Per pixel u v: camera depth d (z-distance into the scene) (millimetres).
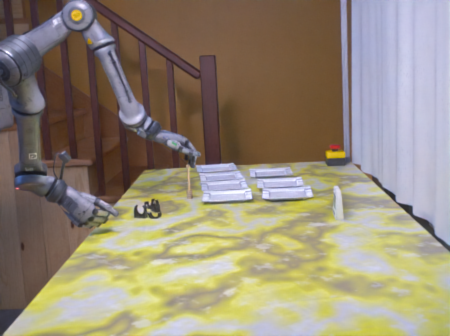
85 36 1938
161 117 4094
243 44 4002
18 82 1396
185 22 3994
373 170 2282
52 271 3284
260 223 1712
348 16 3950
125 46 4032
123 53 4039
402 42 1775
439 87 1448
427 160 1624
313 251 1443
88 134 4109
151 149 3175
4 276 3299
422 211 1678
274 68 4017
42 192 1619
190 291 1231
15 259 3282
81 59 4056
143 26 4008
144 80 3123
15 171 1610
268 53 4004
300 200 1961
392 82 1925
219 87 4049
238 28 3988
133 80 4064
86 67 4062
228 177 2369
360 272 1288
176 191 2198
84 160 3169
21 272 3292
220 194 2072
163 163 4120
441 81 1433
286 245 1500
